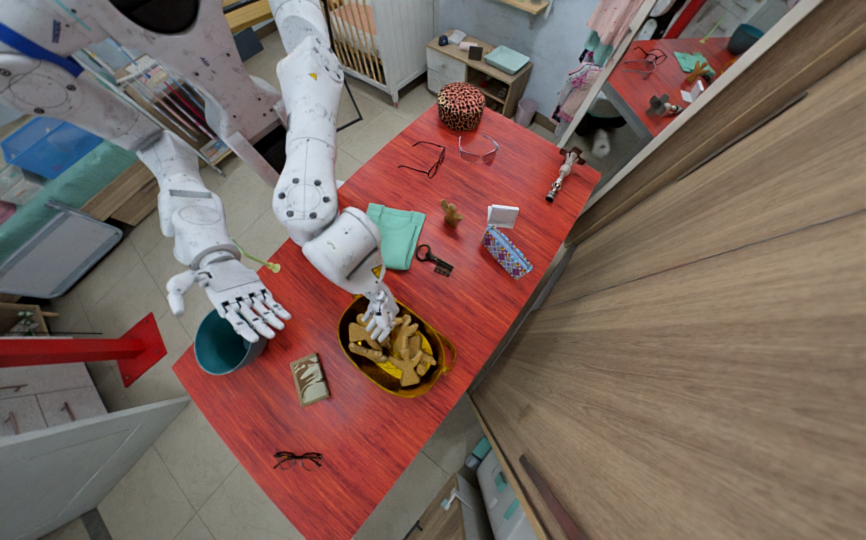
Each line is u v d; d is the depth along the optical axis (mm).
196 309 1428
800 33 381
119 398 1238
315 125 324
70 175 1203
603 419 379
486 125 894
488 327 656
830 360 172
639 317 473
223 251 351
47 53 231
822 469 141
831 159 293
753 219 375
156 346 1335
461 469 1161
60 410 967
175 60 334
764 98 474
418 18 1518
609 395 405
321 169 304
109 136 366
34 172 1115
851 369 157
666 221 661
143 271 1515
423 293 686
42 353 879
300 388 589
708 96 561
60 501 840
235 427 566
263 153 610
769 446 177
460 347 639
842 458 135
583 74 1127
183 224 322
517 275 665
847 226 213
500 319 662
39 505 764
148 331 1365
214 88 407
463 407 1264
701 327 322
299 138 312
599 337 563
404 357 559
